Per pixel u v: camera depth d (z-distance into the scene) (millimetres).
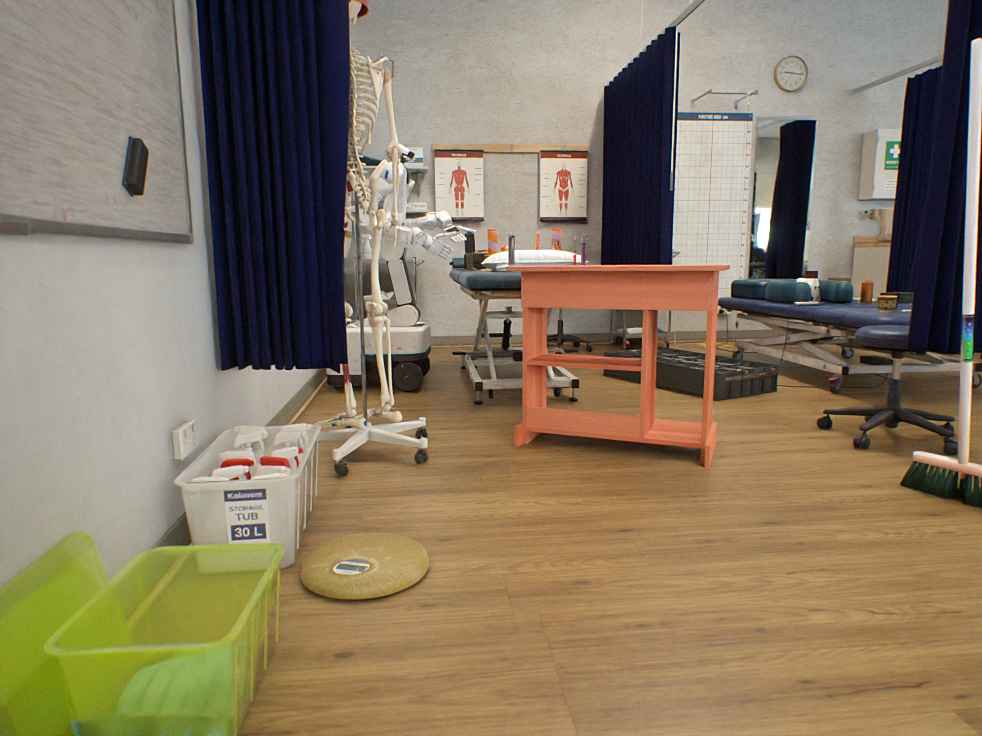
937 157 2168
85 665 1212
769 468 2398
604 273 2488
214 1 1855
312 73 1895
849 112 5862
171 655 1242
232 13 1862
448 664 1250
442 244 3662
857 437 2638
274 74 1905
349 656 1278
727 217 5896
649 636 1337
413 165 5374
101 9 1329
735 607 1445
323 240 1982
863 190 5914
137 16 1501
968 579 1561
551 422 2686
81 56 1245
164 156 1641
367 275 5660
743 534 1826
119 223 1386
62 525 1165
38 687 1066
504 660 1261
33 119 1084
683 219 5858
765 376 3725
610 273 2479
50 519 1128
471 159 5550
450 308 5779
